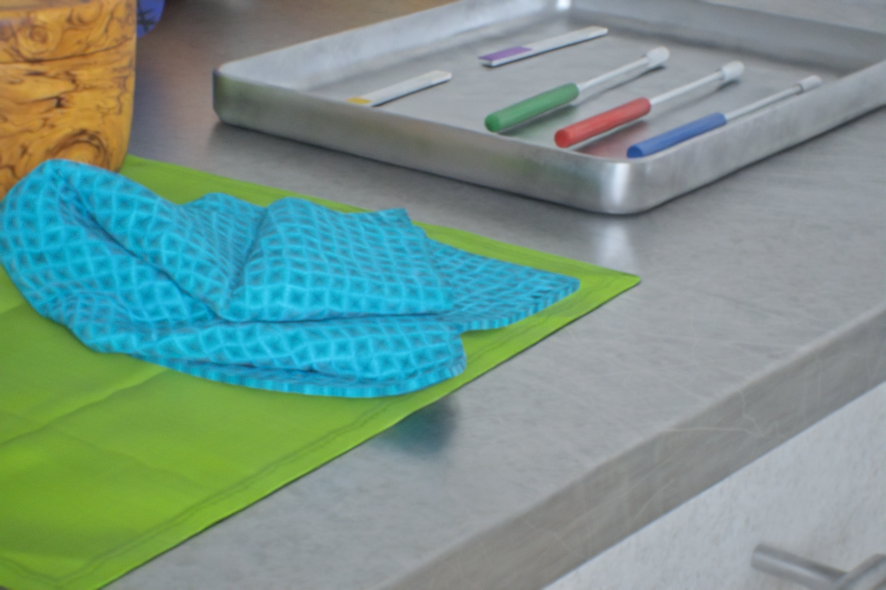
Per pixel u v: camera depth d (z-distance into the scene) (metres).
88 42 0.714
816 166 0.841
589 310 0.680
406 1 1.094
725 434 0.626
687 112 0.899
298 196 0.779
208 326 0.614
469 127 0.866
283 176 0.805
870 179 0.827
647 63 0.960
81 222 0.644
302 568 0.510
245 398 0.603
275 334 0.610
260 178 0.802
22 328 0.648
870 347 0.693
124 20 0.729
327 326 0.616
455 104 0.898
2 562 0.506
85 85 0.718
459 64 0.962
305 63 0.913
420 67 0.955
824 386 0.672
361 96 0.893
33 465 0.556
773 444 0.653
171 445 0.571
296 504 0.543
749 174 0.828
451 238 0.738
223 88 0.857
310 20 1.047
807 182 0.820
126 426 0.582
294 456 0.568
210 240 0.640
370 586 0.504
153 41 0.997
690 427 0.608
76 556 0.510
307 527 0.531
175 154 0.827
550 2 1.057
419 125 0.805
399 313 0.632
